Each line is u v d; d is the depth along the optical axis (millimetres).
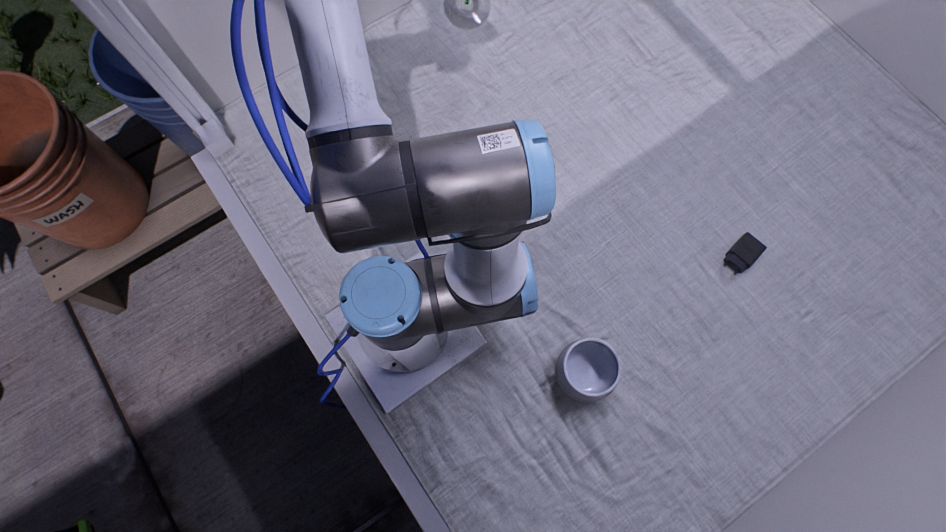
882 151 867
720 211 838
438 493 722
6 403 1548
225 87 866
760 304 795
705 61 918
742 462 732
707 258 816
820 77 908
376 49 928
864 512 537
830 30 936
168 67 730
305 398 1548
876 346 777
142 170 1494
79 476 1490
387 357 716
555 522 711
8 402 1548
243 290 1642
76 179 1200
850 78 907
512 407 754
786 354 774
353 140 366
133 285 1648
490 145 375
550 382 764
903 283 804
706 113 889
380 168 370
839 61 917
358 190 367
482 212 385
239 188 853
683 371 767
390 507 1467
